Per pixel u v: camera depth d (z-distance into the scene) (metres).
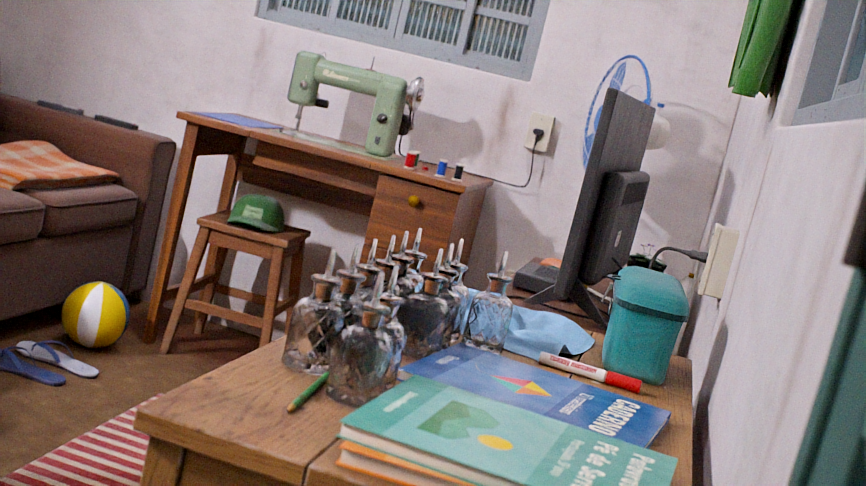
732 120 3.426
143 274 3.853
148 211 3.761
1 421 2.591
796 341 0.827
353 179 3.354
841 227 0.761
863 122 0.794
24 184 3.215
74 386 2.943
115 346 3.369
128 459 2.544
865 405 0.534
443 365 1.243
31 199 3.111
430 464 0.899
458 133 3.642
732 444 1.058
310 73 3.432
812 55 1.597
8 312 3.119
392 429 0.928
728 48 3.410
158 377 3.183
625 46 3.486
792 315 0.889
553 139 3.568
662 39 3.457
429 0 3.670
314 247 3.799
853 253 0.603
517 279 2.483
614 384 1.384
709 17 3.416
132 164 3.719
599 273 2.293
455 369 1.238
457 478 0.890
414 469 0.890
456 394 1.077
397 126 3.416
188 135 3.373
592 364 1.481
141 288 3.875
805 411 0.700
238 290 3.677
